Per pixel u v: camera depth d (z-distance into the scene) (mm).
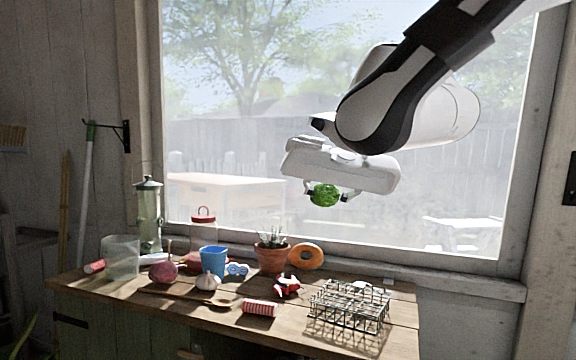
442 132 391
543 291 769
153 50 1151
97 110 1265
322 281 873
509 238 823
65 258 1380
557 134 714
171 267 827
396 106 338
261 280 876
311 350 582
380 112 350
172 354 734
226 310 708
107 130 1261
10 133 1236
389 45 422
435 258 897
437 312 893
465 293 831
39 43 1332
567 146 710
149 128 1202
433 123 372
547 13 727
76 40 1251
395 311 712
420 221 934
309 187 634
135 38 1111
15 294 1269
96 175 1323
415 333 626
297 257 960
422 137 381
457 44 286
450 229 1692
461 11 282
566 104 700
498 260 840
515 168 795
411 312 708
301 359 940
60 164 1404
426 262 908
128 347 788
